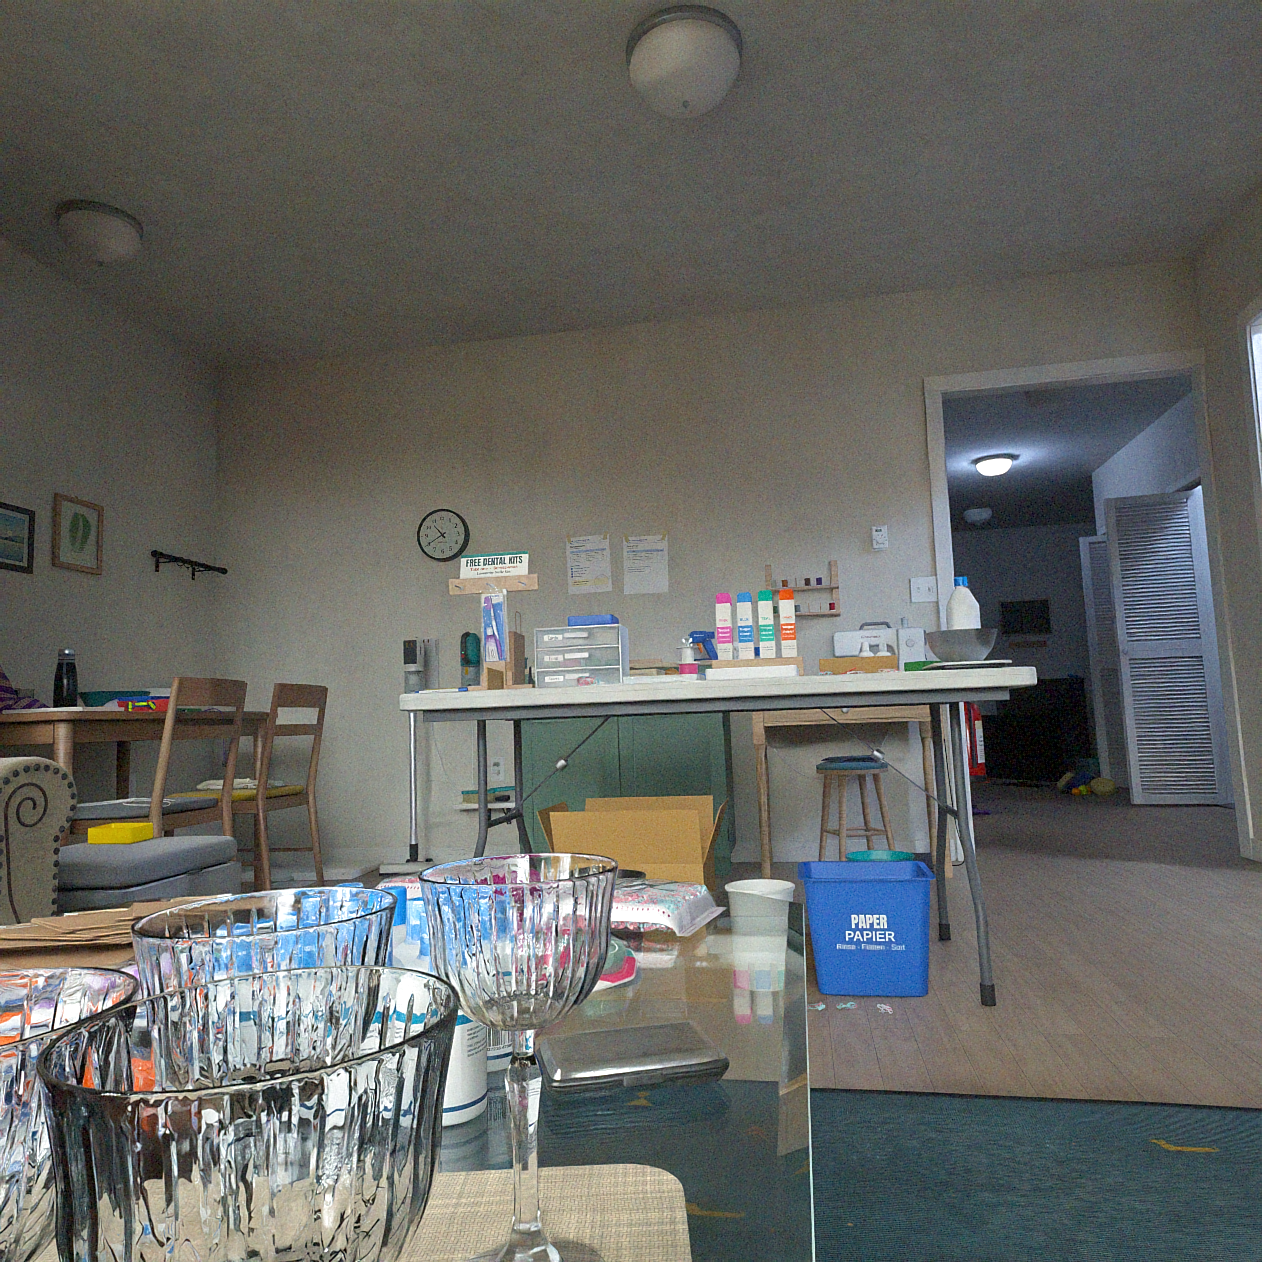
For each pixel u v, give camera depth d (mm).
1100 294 4173
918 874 2325
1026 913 2961
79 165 3187
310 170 3239
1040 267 4145
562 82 2842
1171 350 4099
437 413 4680
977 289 4269
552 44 2687
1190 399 5896
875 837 4117
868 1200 1241
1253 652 3768
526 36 2654
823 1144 1401
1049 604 9838
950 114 3069
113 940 920
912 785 4111
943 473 4203
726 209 3567
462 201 3451
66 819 1630
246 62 2726
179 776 4453
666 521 4420
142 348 4371
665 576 4393
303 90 2845
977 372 4220
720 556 4358
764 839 3770
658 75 2640
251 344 4638
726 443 4405
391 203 3450
